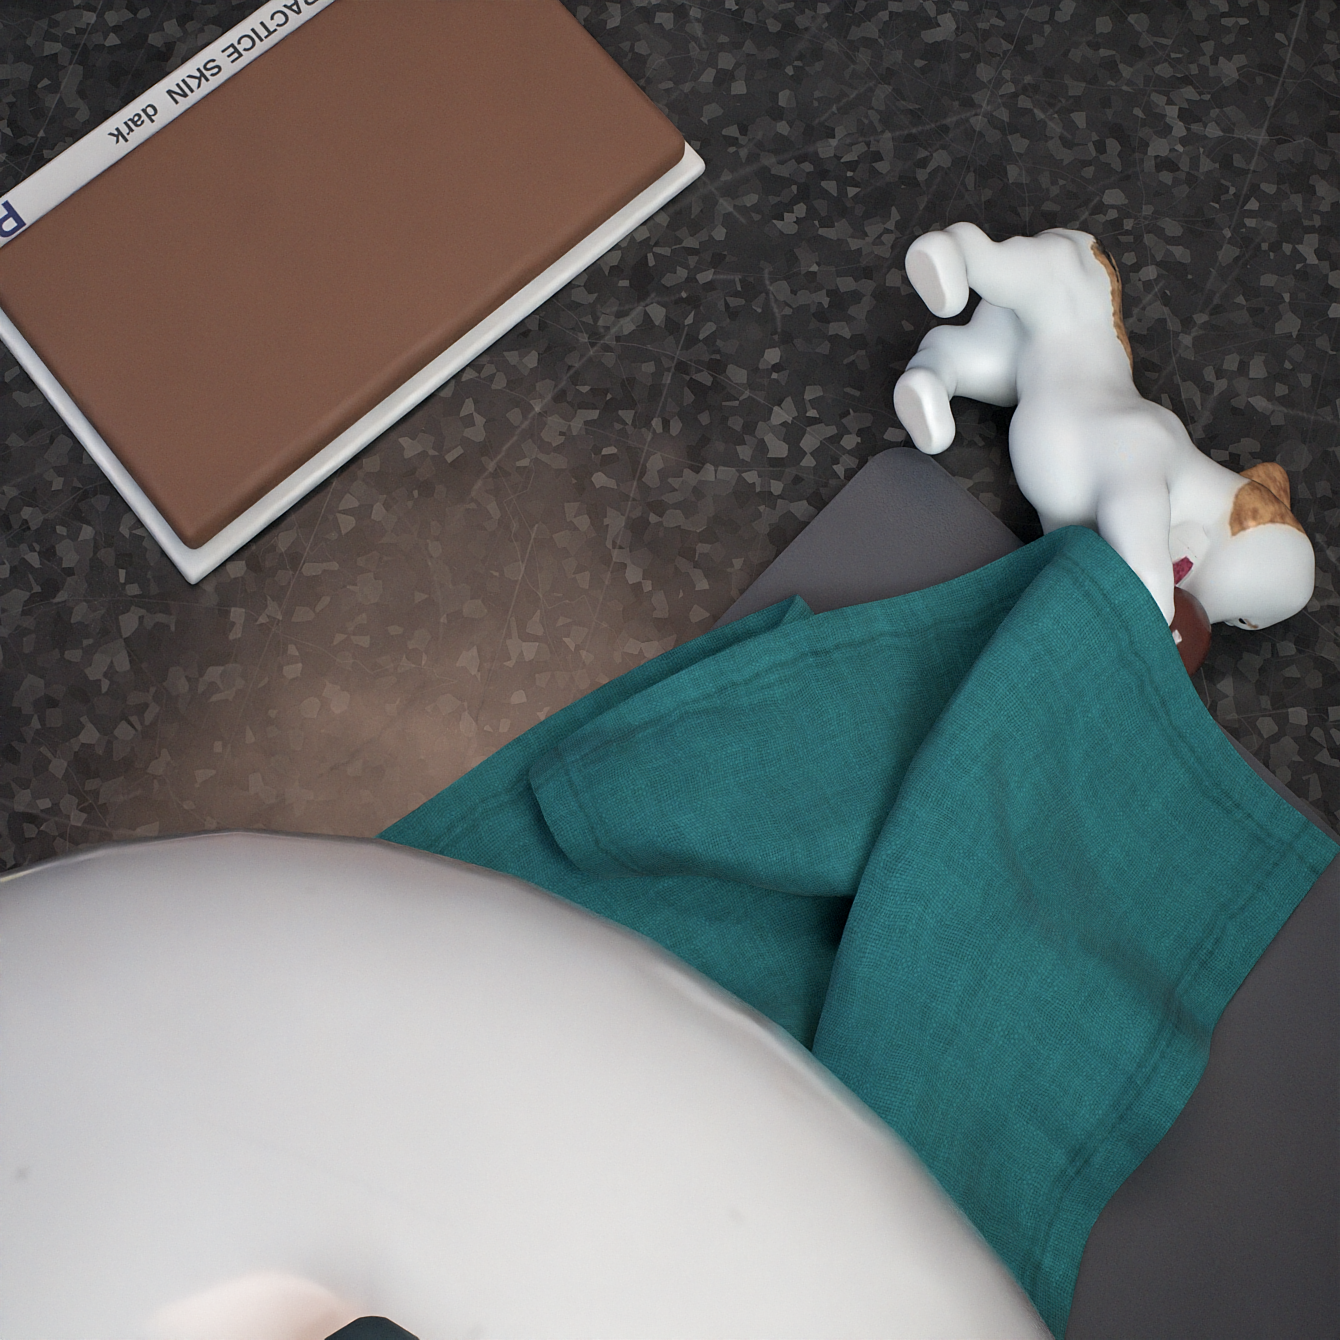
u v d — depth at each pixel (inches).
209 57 23.25
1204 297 22.64
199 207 22.24
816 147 23.19
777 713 20.13
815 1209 10.53
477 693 20.99
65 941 10.84
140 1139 9.93
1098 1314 18.91
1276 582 20.43
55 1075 10.22
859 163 23.13
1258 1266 19.07
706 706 20.08
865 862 19.48
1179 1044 18.90
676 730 19.97
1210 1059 19.70
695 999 11.37
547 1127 10.23
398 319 21.83
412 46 22.97
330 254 22.08
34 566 21.37
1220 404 22.21
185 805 20.55
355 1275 9.56
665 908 20.05
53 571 21.36
